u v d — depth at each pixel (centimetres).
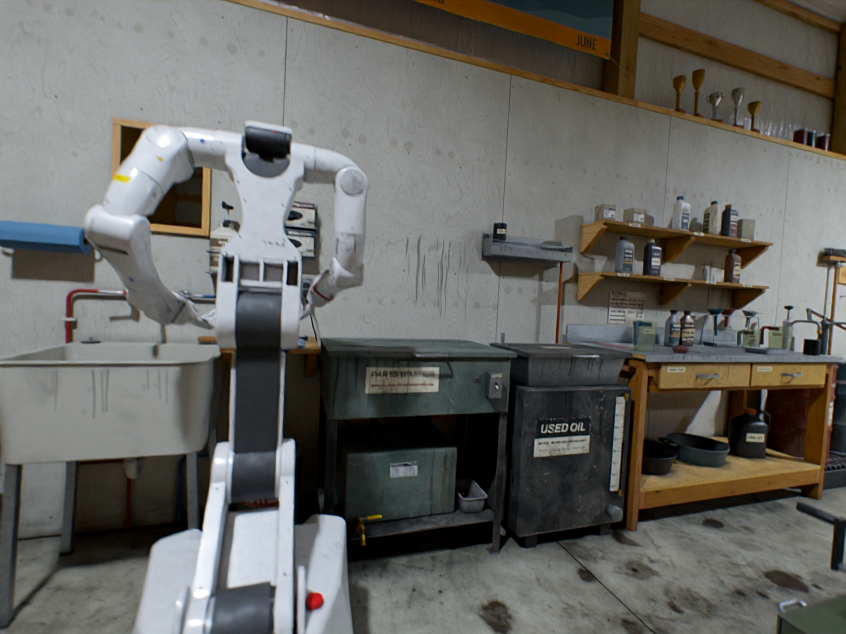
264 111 190.2
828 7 325.7
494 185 229.9
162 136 97.1
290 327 102.7
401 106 210.6
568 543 188.0
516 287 237.8
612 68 260.7
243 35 185.8
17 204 163.3
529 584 158.8
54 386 125.1
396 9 224.6
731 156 287.3
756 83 316.5
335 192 115.6
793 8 322.0
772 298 308.7
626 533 199.0
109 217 84.5
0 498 166.6
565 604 149.0
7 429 122.8
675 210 256.2
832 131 344.1
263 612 81.5
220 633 77.7
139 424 133.6
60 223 168.1
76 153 168.5
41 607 135.5
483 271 230.5
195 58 180.3
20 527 169.2
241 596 83.5
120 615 133.9
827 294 329.4
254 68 187.9
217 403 167.4
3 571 125.9
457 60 218.9
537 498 180.3
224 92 184.6
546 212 241.6
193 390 137.5
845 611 76.5
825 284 328.0
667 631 138.7
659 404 278.1
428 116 215.5
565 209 245.7
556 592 155.1
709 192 282.4
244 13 185.4
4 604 126.4
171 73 177.7
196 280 185.0
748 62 309.6
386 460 168.5
